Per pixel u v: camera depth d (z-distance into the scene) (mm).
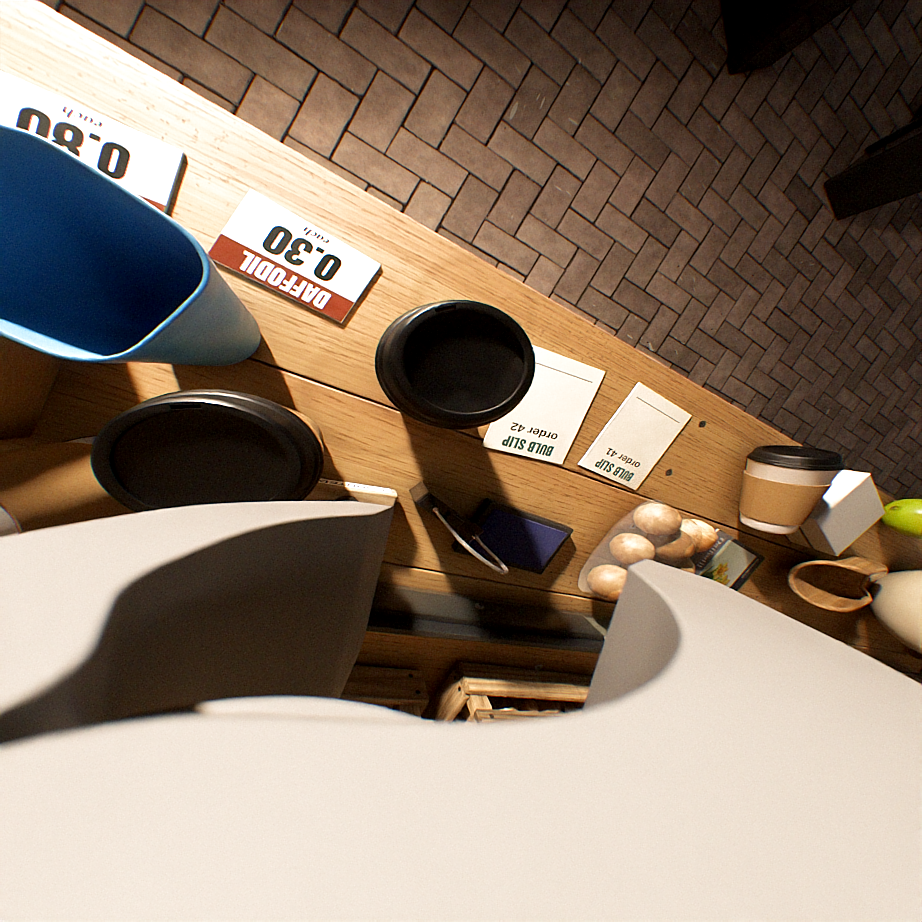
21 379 152
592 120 986
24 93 140
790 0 893
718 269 1253
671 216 1141
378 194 876
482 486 256
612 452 283
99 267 130
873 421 1802
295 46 756
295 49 758
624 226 1100
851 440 1787
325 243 185
